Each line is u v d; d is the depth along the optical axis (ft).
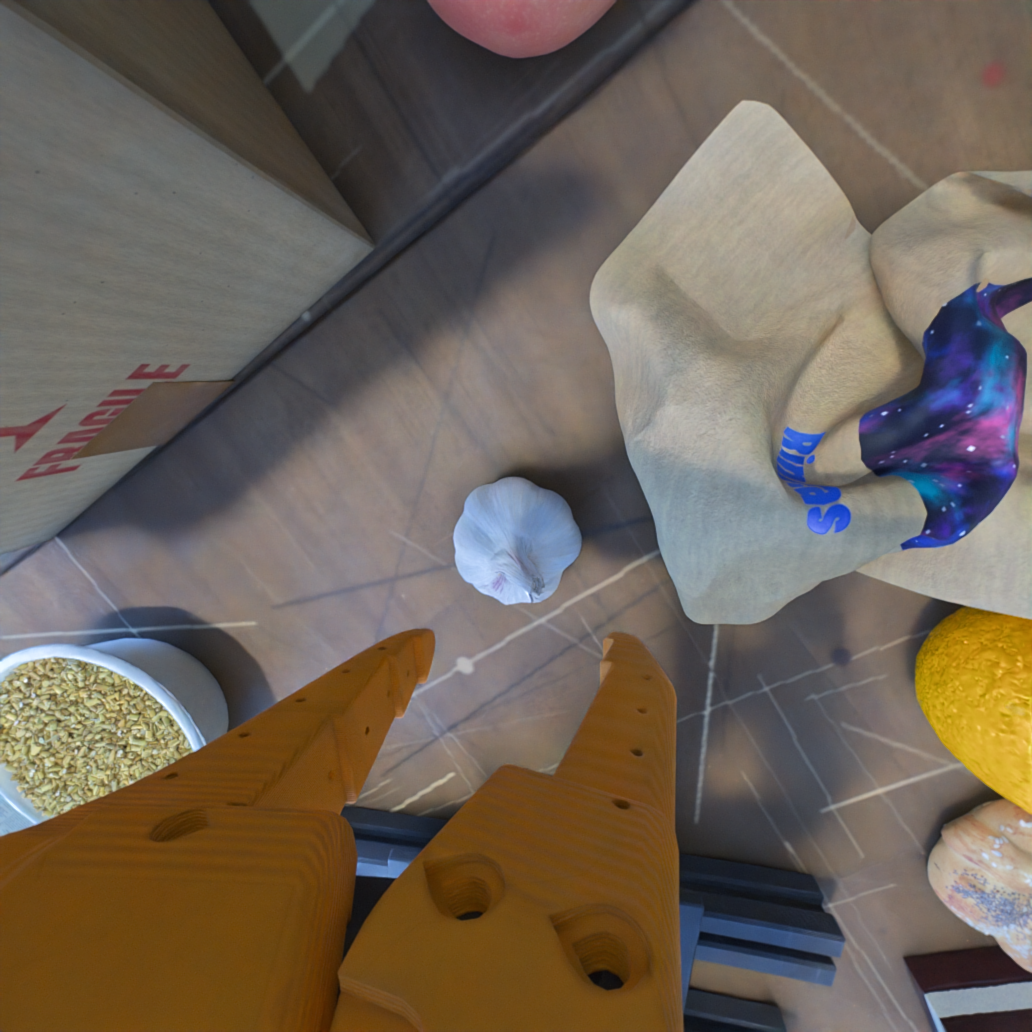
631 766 0.208
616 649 0.313
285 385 0.700
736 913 0.760
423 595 0.770
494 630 0.773
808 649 0.722
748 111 0.503
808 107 0.547
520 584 0.565
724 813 0.820
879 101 0.540
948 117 0.538
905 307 0.470
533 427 0.678
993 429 0.437
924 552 0.574
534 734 0.820
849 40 0.529
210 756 0.223
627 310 0.532
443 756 0.854
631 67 0.552
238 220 0.427
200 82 0.382
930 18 0.519
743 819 0.819
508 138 0.583
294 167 0.486
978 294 0.460
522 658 0.782
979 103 0.533
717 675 0.750
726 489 0.463
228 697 0.867
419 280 0.641
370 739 0.287
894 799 0.776
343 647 0.811
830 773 0.776
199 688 0.792
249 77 0.536
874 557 0.435
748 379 0.469
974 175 0.480
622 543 0.708
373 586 0.773
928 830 0.784
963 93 0.532
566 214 0.599
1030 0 0.508
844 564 0.448
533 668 0.785
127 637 0.854
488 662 0.791
